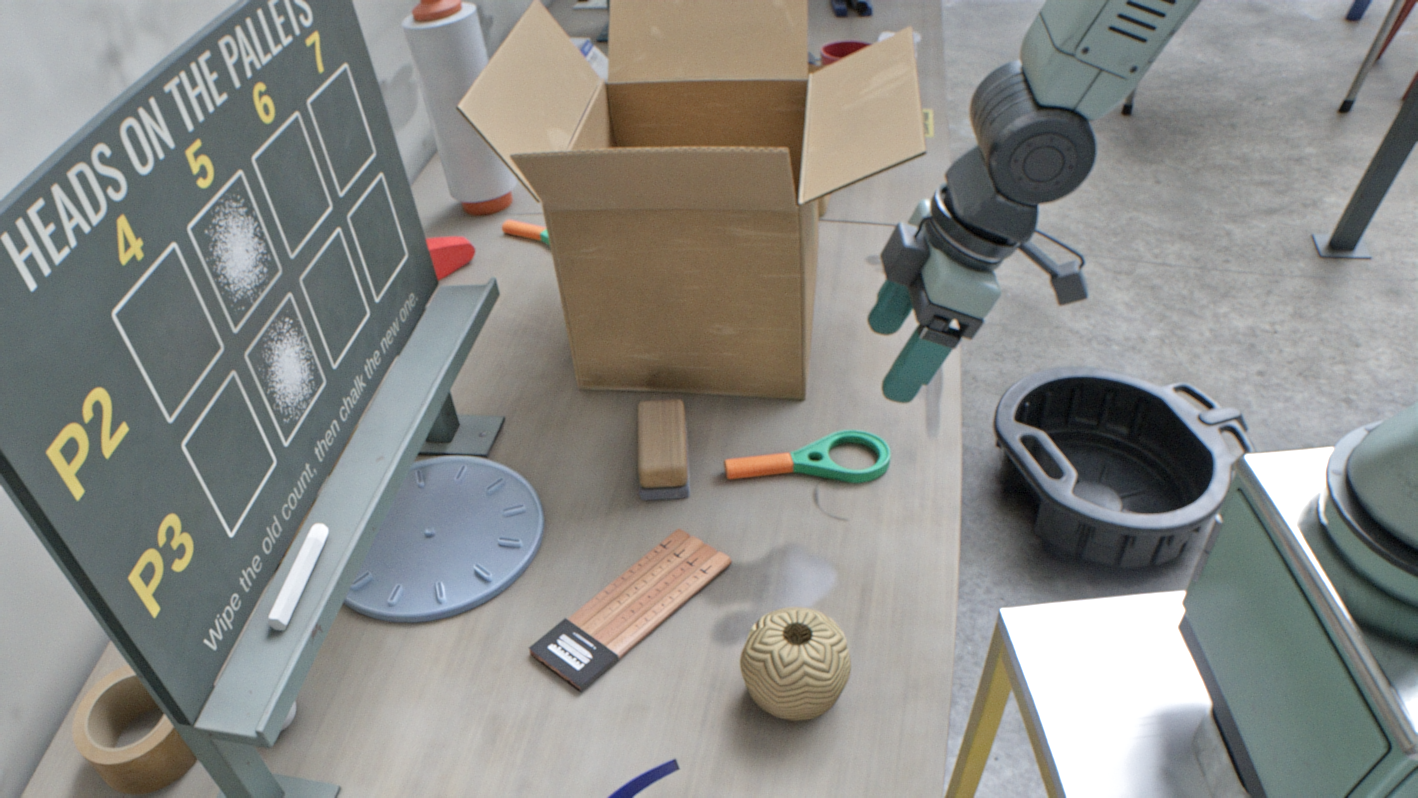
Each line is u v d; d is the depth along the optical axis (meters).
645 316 0.902
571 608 0.855
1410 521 0.463
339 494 0.761
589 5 1.644
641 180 0.745
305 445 0.737
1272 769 0.593
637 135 1.013
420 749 0.819
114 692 0.887
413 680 0.858
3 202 0.446
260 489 0.696
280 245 0.657
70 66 0.769
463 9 1.031
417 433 0.773
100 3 0.776
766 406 0.929
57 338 0.497
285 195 0.649
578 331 0.942
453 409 0.992
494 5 1.508
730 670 0.783
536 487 0.943
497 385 1.041
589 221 0.833
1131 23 0.432
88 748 0.848
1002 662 0.868
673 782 0.745
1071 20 0.445
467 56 1.057
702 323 0.887
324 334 0.731
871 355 0.934
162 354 0.575
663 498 0.894
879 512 0.827
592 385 0.994
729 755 0.744
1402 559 0.471
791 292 0.825
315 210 0.685
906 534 0.808
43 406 0.500
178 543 0.626
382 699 0.856
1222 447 1.502
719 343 0.900
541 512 0.911
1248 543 0.586
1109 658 0.787
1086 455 1.763
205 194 0.574
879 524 0.820
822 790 0.710
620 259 0.857
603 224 0.831
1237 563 0.605
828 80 0.848
